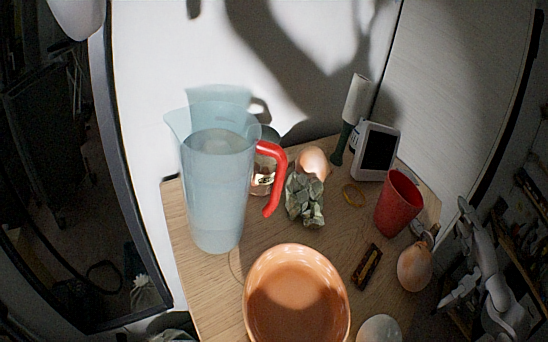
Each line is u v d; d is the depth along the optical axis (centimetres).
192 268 24.4
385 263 31.8
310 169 38.4
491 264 13.9
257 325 20.4
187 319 72.3
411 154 68.2
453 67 46.8
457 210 51.5
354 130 58.7
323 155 39.8
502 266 67.1
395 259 32.8
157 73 26.2
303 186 36.1
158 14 21.9
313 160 38.5
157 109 28.9
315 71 48.8
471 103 43.0
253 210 35.3
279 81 43.2
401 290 27.5
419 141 64.4
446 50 47.8
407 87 65.3
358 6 46.3
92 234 26.6
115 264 33.4
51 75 12.7
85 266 27.2
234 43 32.3
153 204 36.5
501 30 25.7
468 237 23.6
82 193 22.7
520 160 57.1
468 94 43.5
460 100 46.8
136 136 28.2
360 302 25.6
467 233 24.1
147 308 48.4
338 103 63.1
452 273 112.8
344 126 48.7
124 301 40.1
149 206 36.0
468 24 37.2
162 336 45.1
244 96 39.4
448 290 101.3
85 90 17.9
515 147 61.0
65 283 23.5
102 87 19.1
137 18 20.1
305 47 42.8
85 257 26.6
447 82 50.2
